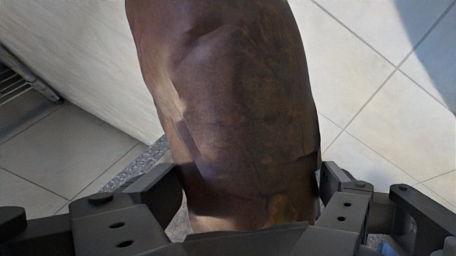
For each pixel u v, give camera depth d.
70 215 0.062
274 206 0.109
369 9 0.203
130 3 0.085
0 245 0.057
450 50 0.203
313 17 0.230
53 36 0.528
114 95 0.692
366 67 0.252
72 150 0.973
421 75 0.233
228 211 0.100
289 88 0.106
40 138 0.944
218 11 0.084
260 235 0.064
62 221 0.067
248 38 0.092
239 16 0.087
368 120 0.319
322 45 0.252
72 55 0.573
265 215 0.106
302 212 0.117
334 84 0.291
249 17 0.089
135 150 1.064
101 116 0.999
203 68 0.088
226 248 0.058
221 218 0.100
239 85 0.094
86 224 0.052
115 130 1.056
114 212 0.057
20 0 0.454
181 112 0.091
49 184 0.913
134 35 0.088
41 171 0.915
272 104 0.102
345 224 0.063
